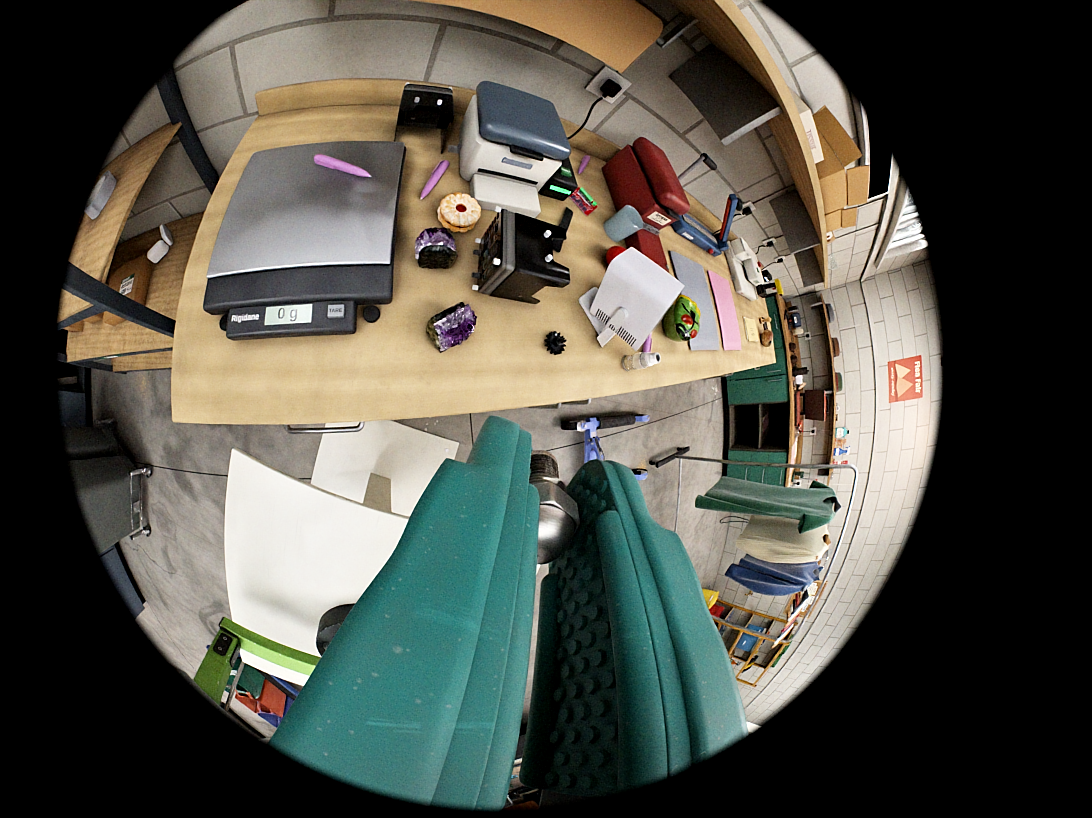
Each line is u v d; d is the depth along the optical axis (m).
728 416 2.323
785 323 1.660
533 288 0.385
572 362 0.466
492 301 0.421
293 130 0.301
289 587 0.223
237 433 0.841
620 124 0.485
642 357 0.467
